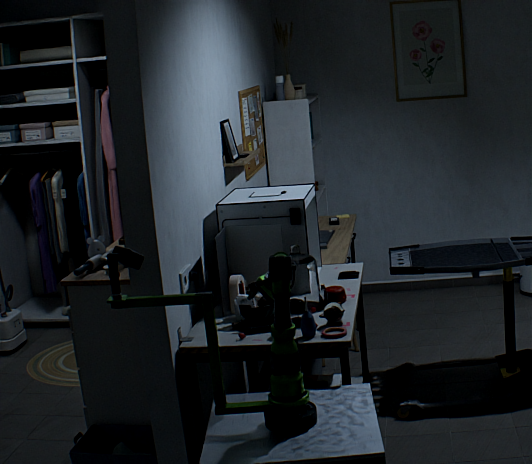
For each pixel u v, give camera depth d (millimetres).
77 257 5668
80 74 5556
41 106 6105
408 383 4436
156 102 3040
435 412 4038
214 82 4041
